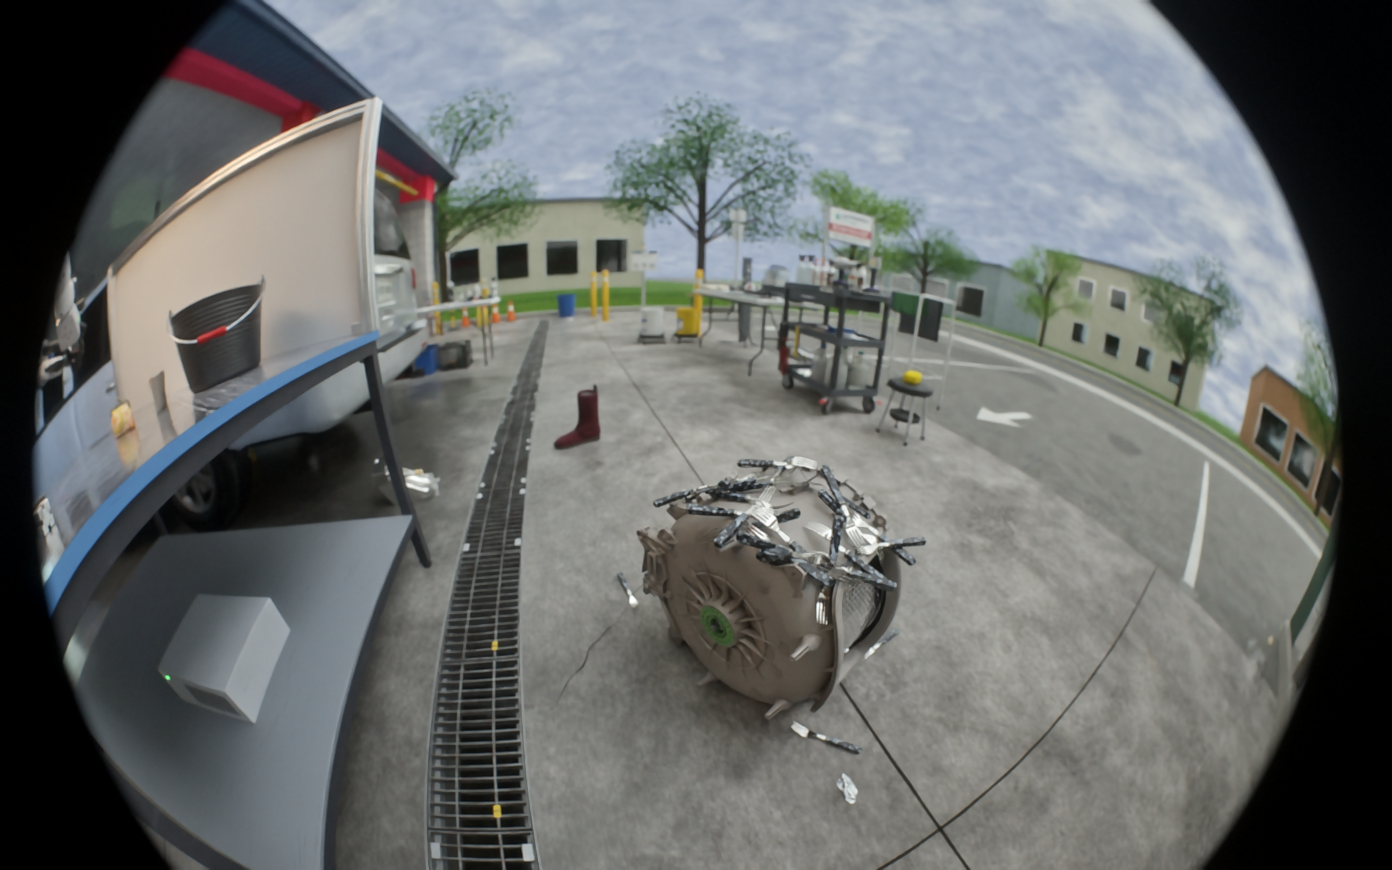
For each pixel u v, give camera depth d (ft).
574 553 4.653
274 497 5.025
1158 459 8.560
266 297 2.367
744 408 9.569
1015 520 5.319
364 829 1.402
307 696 1.660
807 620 2.113
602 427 8.241
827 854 1.727
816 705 2.399
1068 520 5.231
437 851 1.487
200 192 1.191
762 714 2.851
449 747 2.339
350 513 4.932
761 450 7.433
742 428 8.392
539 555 4.576
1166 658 2.116
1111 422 12.465
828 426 8.731
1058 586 3.821
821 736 2.590
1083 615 3.265
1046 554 4.457
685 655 3.413
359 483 5.754
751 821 2.025
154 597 1.452
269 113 4.360
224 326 1.575
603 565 4.491
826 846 1.785
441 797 1.960
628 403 9.660
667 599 3.174
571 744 2.537
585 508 5.535
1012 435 9.106
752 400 10.171
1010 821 1.525
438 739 2.393
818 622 2.106
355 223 2.506
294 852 0.645
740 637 2.554
